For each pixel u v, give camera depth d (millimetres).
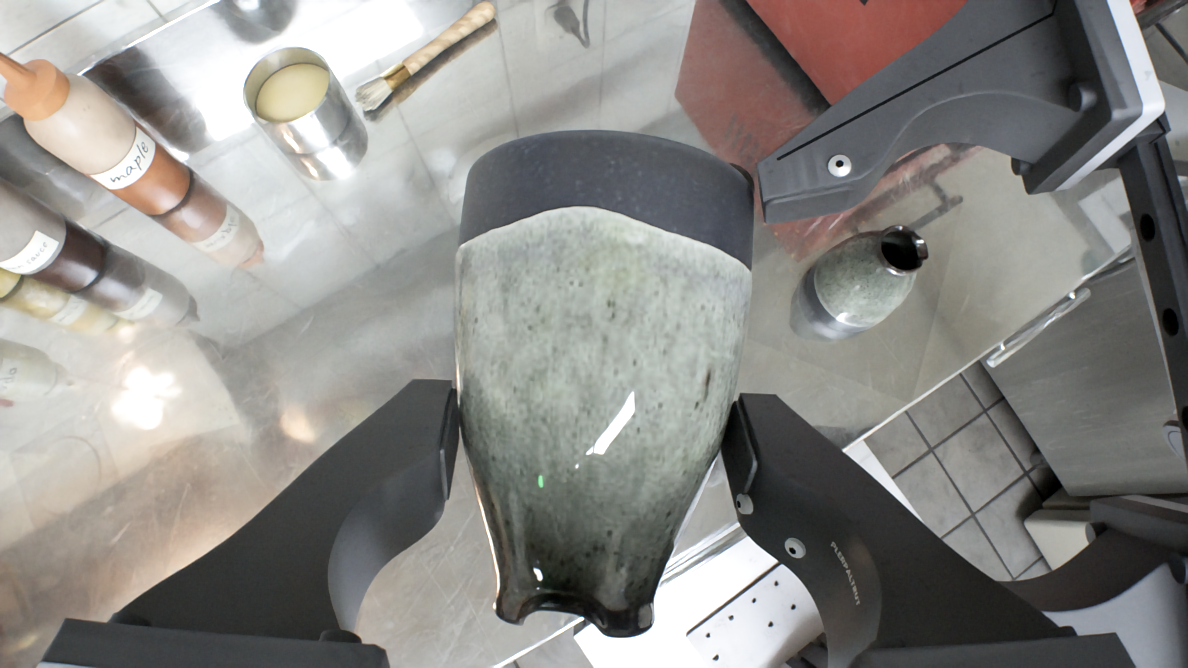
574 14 597
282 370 515
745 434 132
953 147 561
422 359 517
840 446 497
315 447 500
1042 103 117
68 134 422
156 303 531
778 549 128
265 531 100
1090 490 1067
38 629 465
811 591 123
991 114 128
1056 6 115
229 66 582
